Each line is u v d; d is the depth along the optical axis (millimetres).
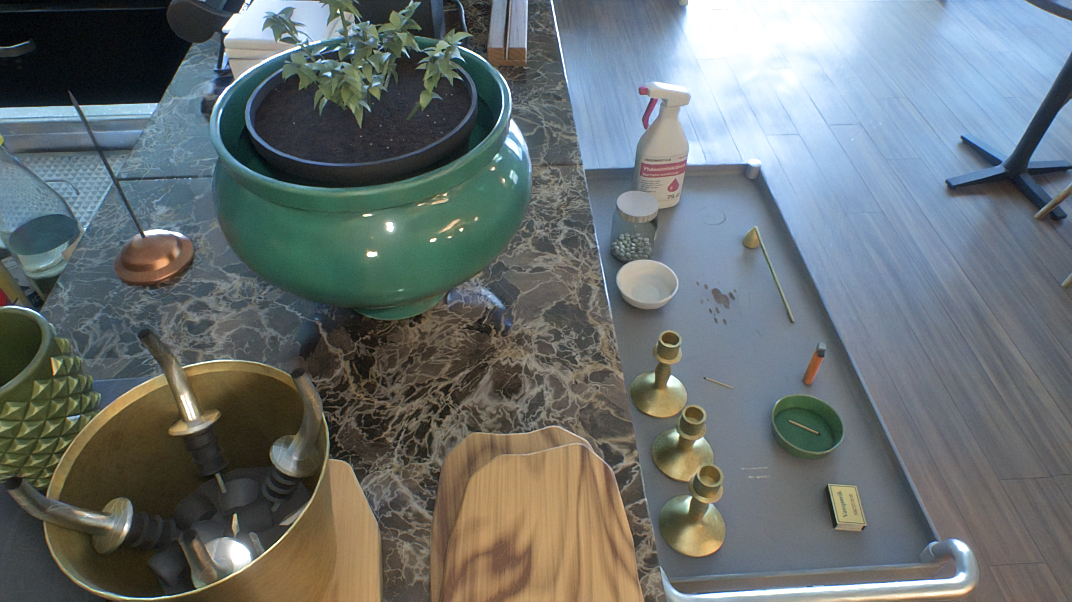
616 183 1437
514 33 929
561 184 747
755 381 1091
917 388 2008
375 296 485
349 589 435
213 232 693
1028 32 3526
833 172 2716
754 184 1436
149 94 1644
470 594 415
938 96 3103
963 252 2403
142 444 405
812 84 3172
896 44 3436
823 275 2324
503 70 913
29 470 462
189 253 664
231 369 406
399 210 464
